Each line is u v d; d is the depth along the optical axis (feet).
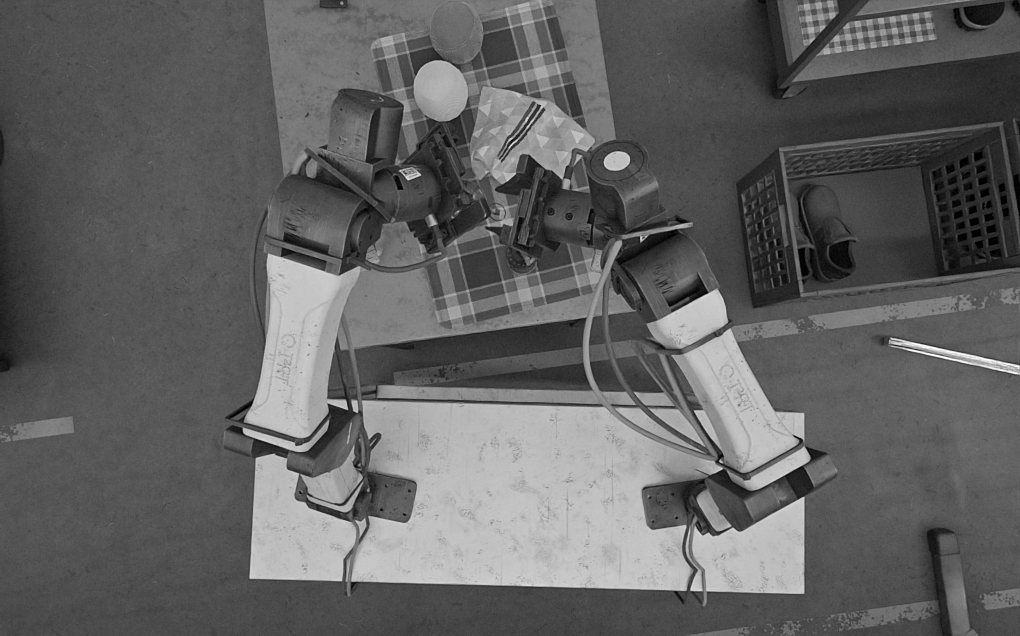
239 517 5.545
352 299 3.194
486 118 3.203
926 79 5.800
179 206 5.716
